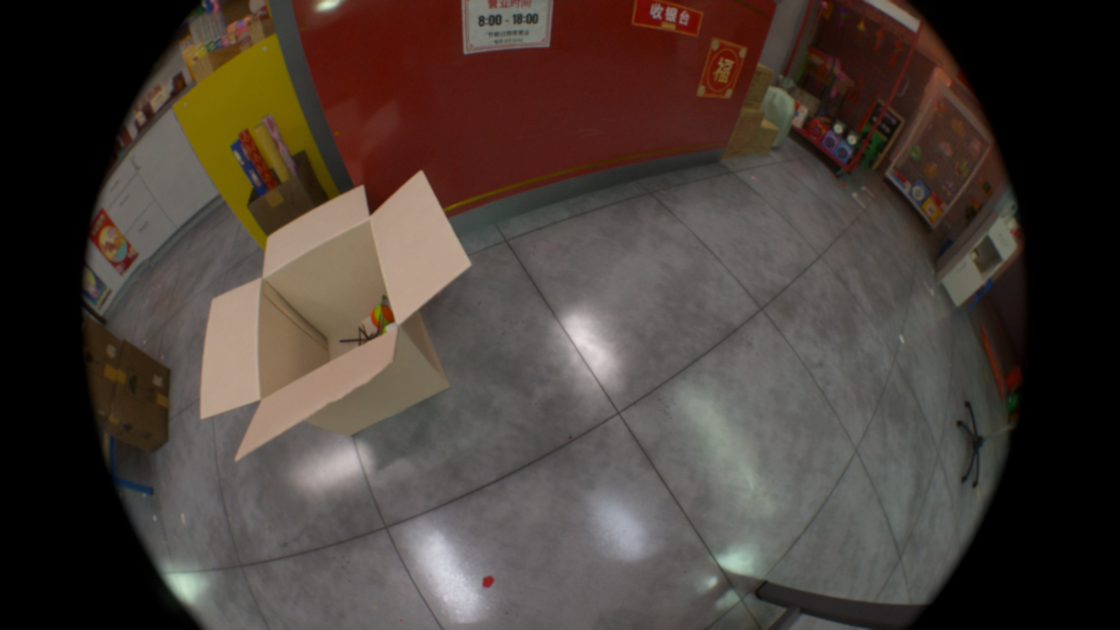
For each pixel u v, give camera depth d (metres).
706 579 0.462
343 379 0.312
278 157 0.541
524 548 0.509
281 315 0.502
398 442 0.603
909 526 0.396
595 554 0.506
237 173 0.569
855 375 0.729
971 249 0.711
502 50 0.513
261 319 0.416
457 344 0.739
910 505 0.441
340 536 0.465
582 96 0.716
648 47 0.641
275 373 0.407
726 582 0.452
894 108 2.254
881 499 0.490
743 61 0.787
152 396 0.409
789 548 0.475
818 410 0.670
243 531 0.388
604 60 0.638
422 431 0.623
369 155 0.559
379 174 0.613
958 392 0.654
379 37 0.359
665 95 0.826
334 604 0.363
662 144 1.029
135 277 0.765
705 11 0.561
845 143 1.358
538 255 0.898
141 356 0.393
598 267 0.886
